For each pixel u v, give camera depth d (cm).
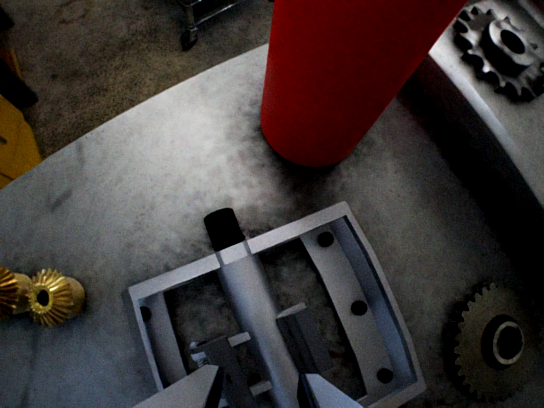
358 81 9.2
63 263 13.8
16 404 11.7
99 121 108.2
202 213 15.3
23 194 14.4
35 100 106.5
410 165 17.2
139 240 14.6
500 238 16.7
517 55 18.6
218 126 16.6
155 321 12.9
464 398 14.1
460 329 14.2
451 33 20.2
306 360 11.6
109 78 113.3
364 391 13.8
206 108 16.8
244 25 126.3
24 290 12.3
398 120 17.9
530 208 14.6
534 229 15.1
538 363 14.1
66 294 11.8
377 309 13.8
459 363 13.8
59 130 105.6
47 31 116.9
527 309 14.9
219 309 14.2
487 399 13.4
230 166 16.1
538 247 15.4
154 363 11.4
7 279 11.4
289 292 14.8
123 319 13.6
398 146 17.4
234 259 12.6
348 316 13.9
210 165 16.0
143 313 12.8
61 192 14.7
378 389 13.1
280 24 9.1
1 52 105.9
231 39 123.5
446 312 15.3
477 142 16.0
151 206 15.1
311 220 13.6
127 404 12.5
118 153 15.6
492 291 14.9
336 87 9.6
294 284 14.9
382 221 16.2
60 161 15.1
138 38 119.6
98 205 14.8
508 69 19.1
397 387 13.2
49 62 112.8
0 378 11.9
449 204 16.9
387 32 7.1
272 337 12.0
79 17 120.3
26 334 12.7
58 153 15.2
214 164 16.0
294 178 16.3
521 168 13.5
